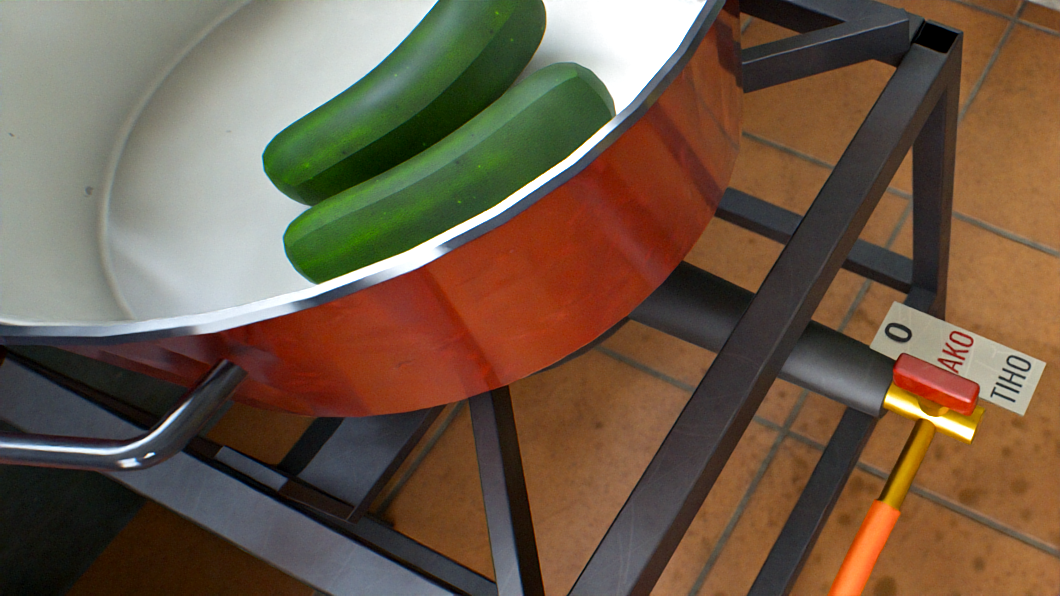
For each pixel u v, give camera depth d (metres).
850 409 0.713
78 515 0.761
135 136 0.435
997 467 0.842
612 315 0.381
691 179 0.369
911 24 0.517
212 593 0.779
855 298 0.924
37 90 0.397
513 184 0.384
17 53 0.390
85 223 0.402
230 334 0.269
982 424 0.862
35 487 0.719
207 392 0.268
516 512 0.363
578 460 0.839
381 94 0.396
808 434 0.855
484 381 0.364
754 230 0.812
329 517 0.667
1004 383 0.466
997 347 0.476
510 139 0.378
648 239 0.361
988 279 0.937
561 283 0.332
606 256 0.341
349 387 0.329
